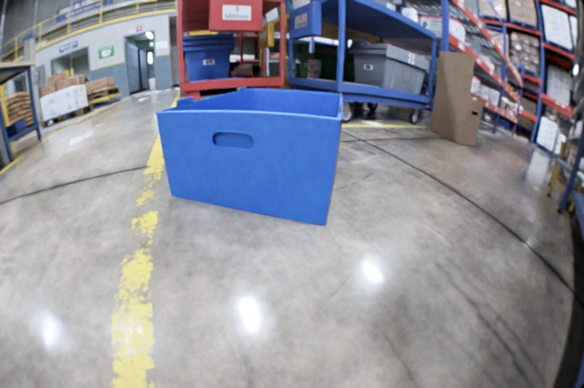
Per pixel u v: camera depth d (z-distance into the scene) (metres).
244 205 0.492
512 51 2.788
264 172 0.432
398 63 1.242
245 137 0.419
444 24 1.088
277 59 3.114
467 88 1.004
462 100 1.078
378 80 1.337
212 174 0.474
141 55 7.555
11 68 0.787
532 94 3.076
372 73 1.363
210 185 0.492
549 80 2.140
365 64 1.388
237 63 3.303
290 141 0.387
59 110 2.620
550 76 2.046
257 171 0.435
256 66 1.362
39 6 3.908
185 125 0.436
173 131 0.454
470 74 0.939
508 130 3.997
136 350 0.213
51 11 4.569
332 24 1.598
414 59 1.244
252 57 2.986
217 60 1.514
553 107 2.279
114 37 4.880
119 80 5.697
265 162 0.420
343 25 0.949
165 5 7.265
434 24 1.314
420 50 2.296
